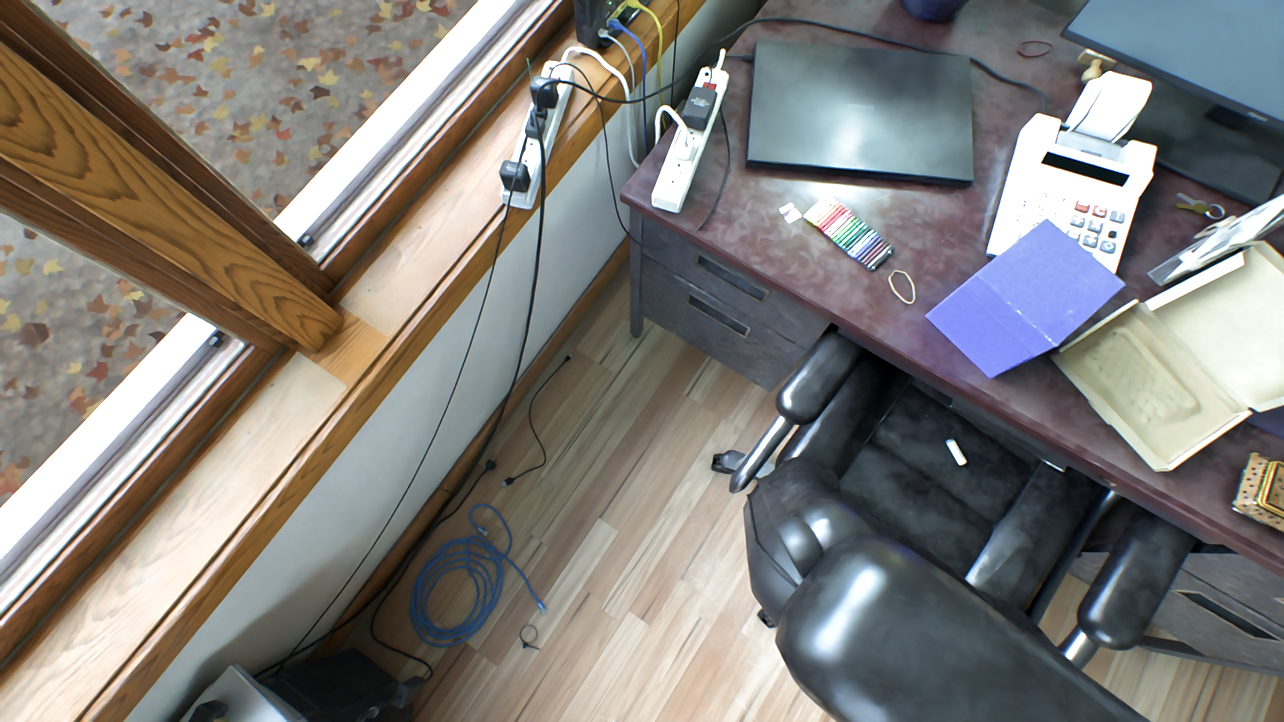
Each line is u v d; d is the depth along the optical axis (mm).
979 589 1140
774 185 1084
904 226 1058
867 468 1214
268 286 819
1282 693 1529
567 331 1765
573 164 1173
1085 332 973
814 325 1119
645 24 1165
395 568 1619
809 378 1097
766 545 703
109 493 871
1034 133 1039
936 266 1037
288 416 960
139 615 882
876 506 1191
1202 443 920
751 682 1547
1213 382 950
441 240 1042
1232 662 1317
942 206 1068
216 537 910
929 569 556
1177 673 1543
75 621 881
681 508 1669
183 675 1028
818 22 1176
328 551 1243
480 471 1704
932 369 987
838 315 1014
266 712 1052
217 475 936
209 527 914
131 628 877
